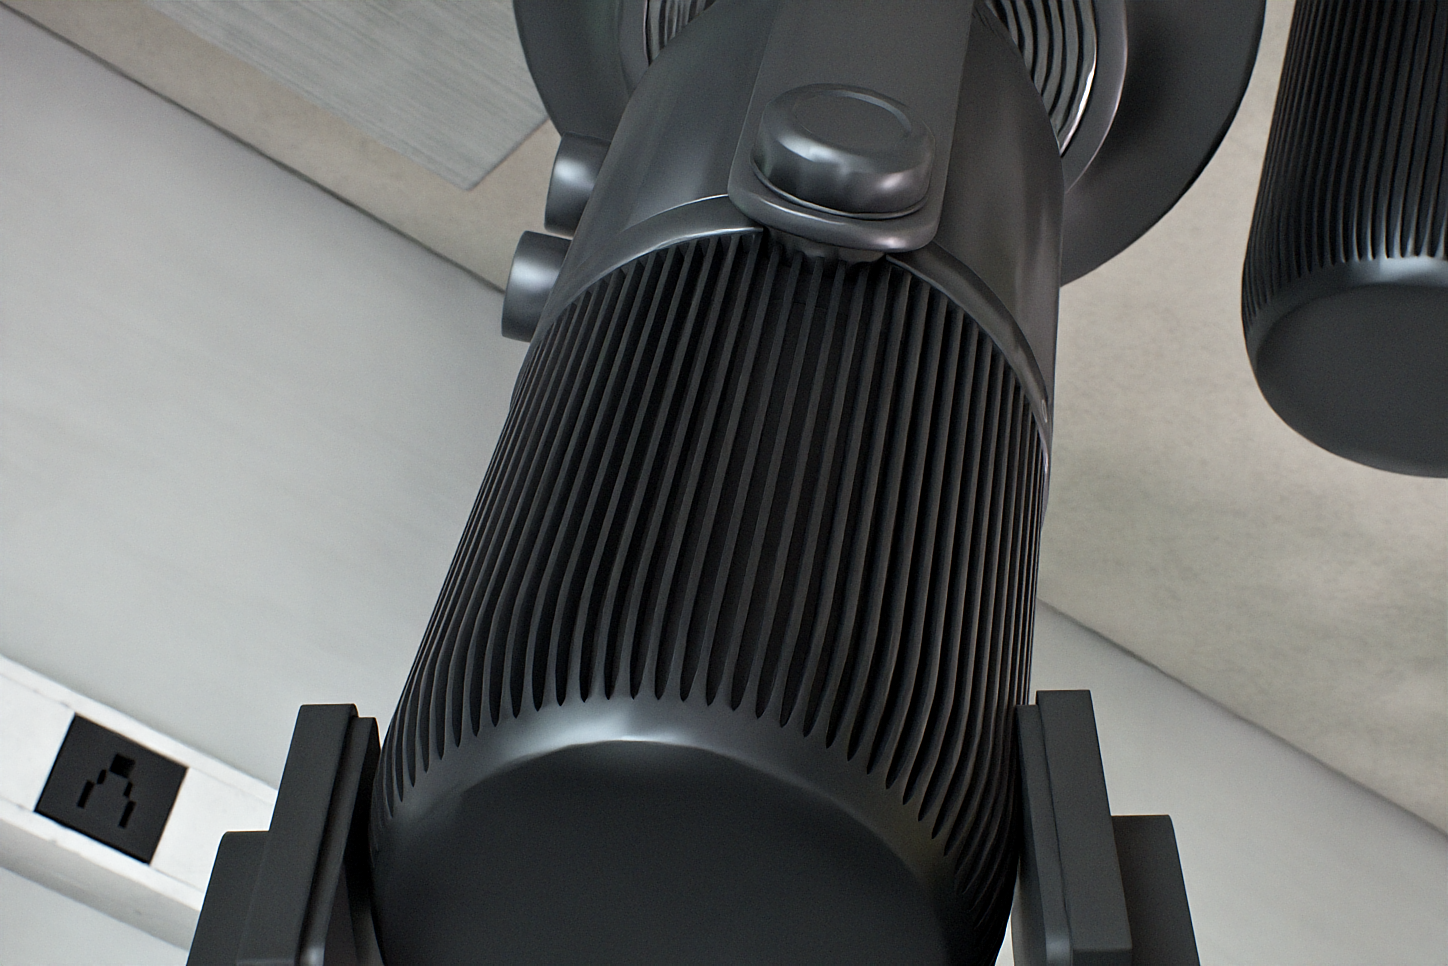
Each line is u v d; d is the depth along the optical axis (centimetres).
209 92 85.6
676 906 24.4
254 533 85.0
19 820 74.2
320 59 75.0
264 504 85.5
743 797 23.6
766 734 23.6
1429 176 42.3
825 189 29.1
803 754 23.6
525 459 27.9
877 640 25.2
